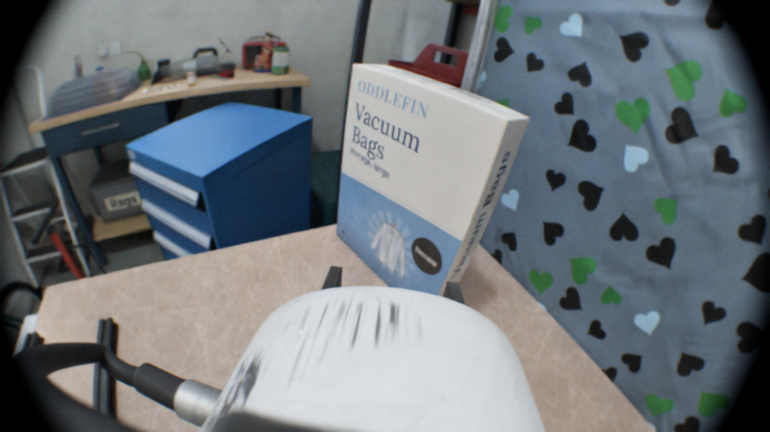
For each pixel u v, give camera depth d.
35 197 0.910
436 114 0.238
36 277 0.825
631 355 0.253
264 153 0.804
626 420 0.225
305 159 1.069
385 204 0.331
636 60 0.201
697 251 0.180
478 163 0.222
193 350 0.250
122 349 0.216
